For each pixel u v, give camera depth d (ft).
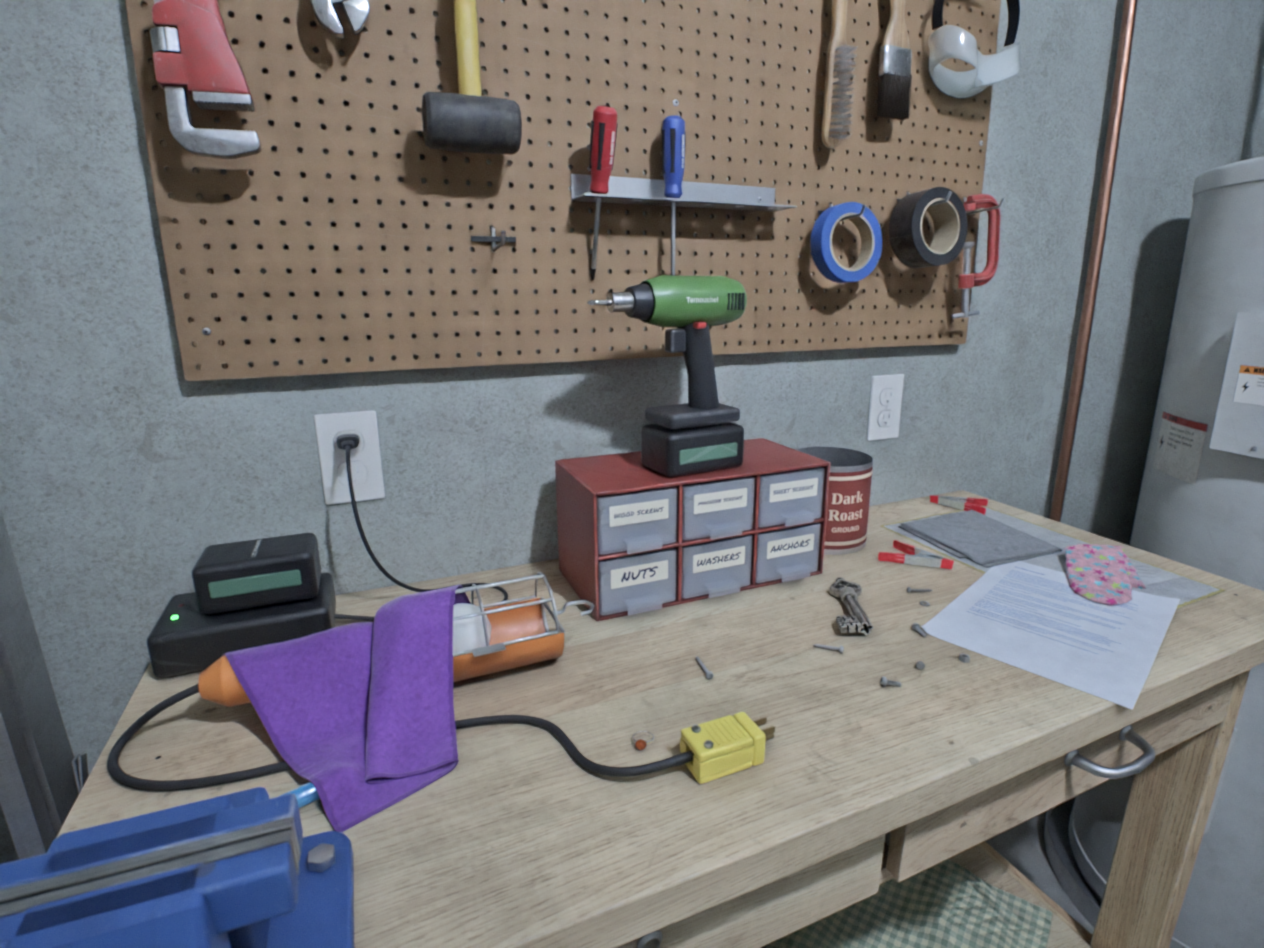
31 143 2.027
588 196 2.565
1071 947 3.366
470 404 2.793
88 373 2.229
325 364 2.459
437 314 2.580
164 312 2.280
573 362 2.934
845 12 2.857
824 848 1.573
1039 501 4.523
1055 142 3.812
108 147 2.110
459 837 1.515
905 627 2.464
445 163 2.465
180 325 2.243
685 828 1.542
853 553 3.162
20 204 2.051
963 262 3.462
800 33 2.920
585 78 2.596
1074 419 4.269
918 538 3.339
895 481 3.910
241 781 1.681
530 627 2.350
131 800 1.607
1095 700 2.007
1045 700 2.012
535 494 3.006
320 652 1.910
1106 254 4.222
